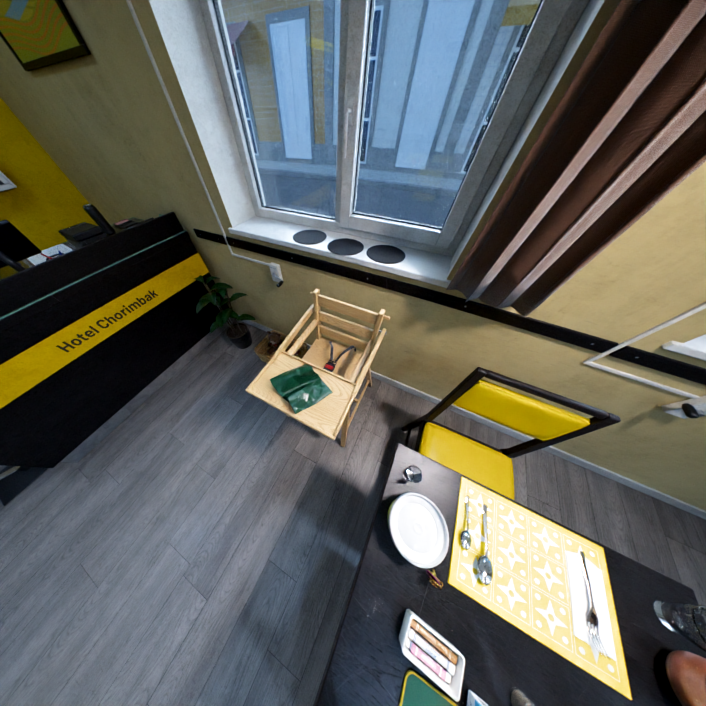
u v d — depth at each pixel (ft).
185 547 3.362
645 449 3.021
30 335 2.889
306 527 3.521
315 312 3.220
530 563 1.508
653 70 0.959
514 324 2.570
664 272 1.639
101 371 3.870
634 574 1.460
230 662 2.634
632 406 2.629
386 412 4.790
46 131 4.134
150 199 4.238
